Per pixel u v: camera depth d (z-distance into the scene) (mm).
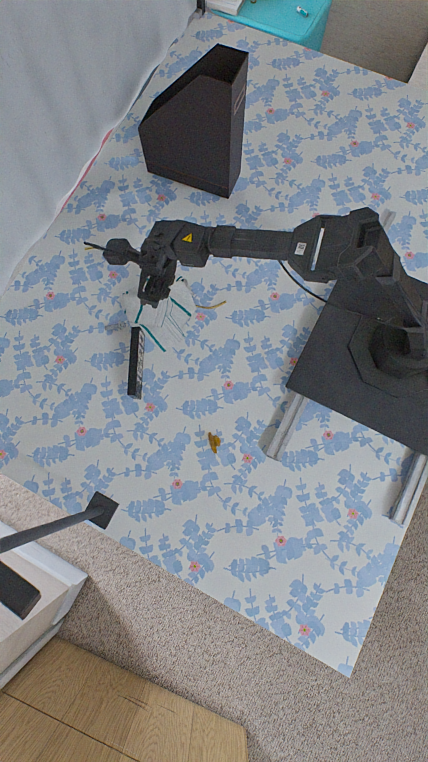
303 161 1038
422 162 1027
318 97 1086
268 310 941
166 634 1599
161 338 923
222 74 790
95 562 1671
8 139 789
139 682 1518
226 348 921
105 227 1007
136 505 842
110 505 832
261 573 804
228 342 924
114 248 750
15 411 899
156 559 816
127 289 964
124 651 1589
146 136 923
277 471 851
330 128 1061
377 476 843
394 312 883
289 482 845
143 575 1654
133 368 853
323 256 567
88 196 1031
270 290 953
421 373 848
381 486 838
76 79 882
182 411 888
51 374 917
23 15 714
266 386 897
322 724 1512
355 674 1548
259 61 1122
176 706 1466
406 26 1690
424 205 997
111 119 1058
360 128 1058
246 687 1548
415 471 814
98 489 852
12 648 1164
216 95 746
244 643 1584
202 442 870
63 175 986
